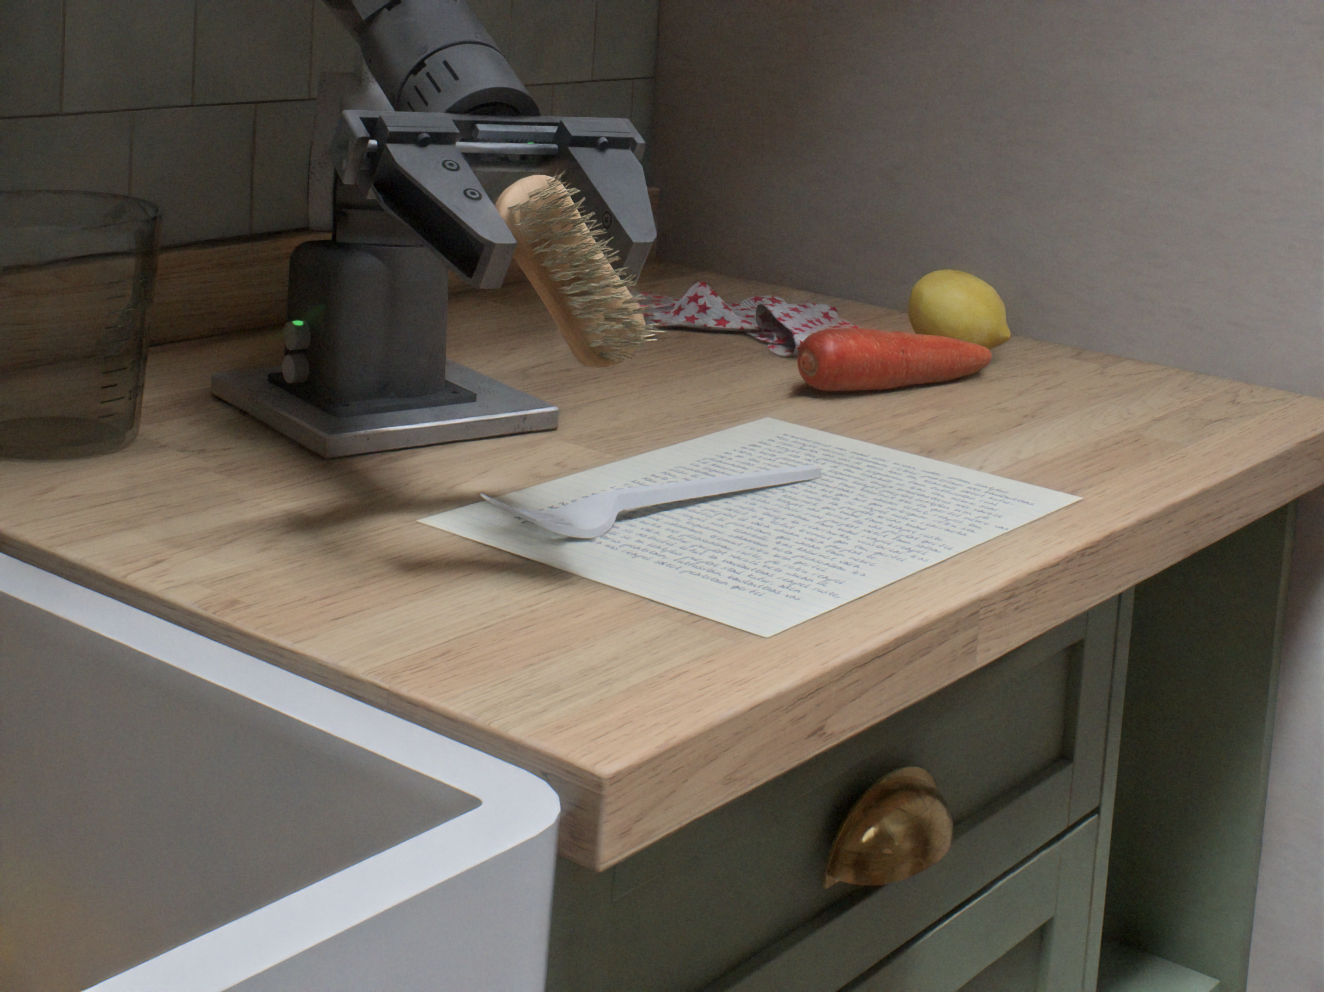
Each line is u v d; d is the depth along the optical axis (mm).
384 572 935
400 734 788
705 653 863
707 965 904
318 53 1416
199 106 1341
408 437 1128
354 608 888
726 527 1029
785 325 1419
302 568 933
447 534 993
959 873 1070
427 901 675
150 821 856
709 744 795
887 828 968
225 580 911
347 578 924
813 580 959
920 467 1158
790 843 946
